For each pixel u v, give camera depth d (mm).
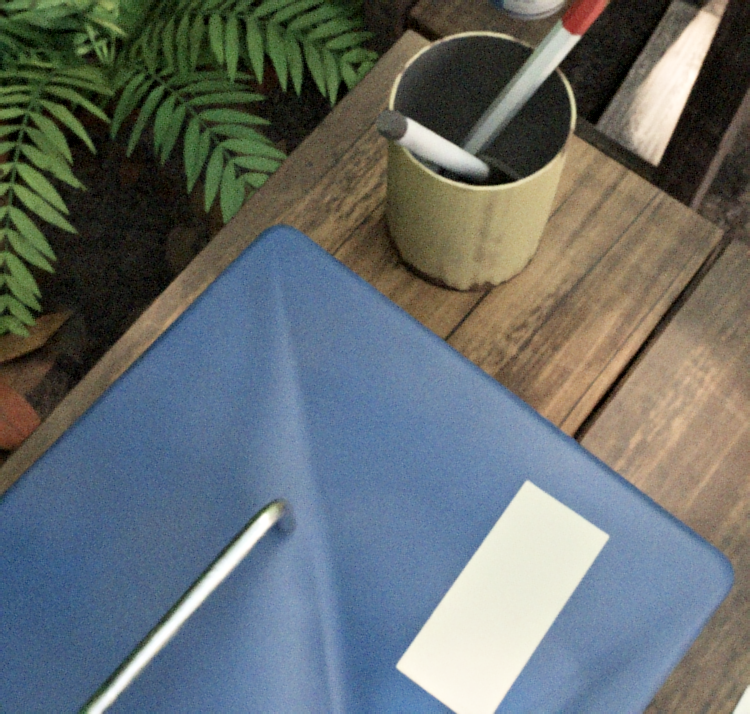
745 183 1410
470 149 459
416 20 1208
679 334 489
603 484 377
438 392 388
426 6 1214
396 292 496
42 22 1379
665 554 369
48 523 372
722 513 461
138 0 1376
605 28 1492
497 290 496
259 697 352
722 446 471
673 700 435
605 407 477
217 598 363
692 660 440
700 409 477
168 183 1406
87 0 1390
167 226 1385
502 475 378
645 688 354
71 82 1229
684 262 501
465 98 479
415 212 451
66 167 1165
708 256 510
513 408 386
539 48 426
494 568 367
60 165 1164
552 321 491
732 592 450
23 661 356
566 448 382
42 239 1148
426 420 385
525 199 431
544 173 421
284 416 385
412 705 352
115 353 485
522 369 483
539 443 382
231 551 335
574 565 367
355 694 353
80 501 374
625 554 369
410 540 370
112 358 484
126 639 358
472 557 368
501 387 390
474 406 387
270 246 408
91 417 385
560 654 357
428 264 480
